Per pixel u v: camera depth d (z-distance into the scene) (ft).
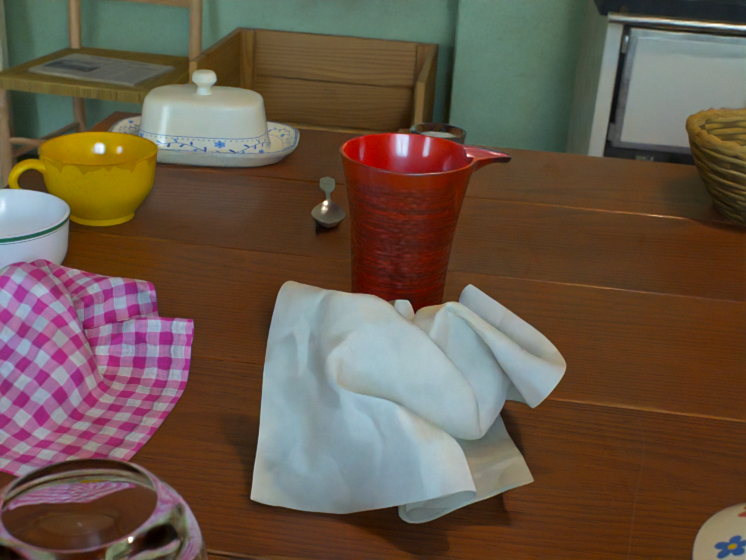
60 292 1.896
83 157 2.728
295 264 2.453
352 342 1.559
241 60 9.092
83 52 9.012
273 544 1.506
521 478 1.566
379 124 9.281
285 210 2.785
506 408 1.900
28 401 1.753
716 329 2.263
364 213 1.990
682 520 1.619
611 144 6.521
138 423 1.772
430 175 1.909
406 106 9.183
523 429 1.837
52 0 9.349
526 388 1.715
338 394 1.530
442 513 1.570
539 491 1.667
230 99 3.099
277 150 3.207
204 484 1.630
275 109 9.351
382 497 1.543
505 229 2.752
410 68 9.042
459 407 1.644
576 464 1.745
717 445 1.827
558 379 1.695
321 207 2.740
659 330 2.241
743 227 2.878
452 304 1.741
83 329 1.896
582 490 1.677
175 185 2.916
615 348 2.150
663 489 1.693
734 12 6.027
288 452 1.652
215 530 1.528
